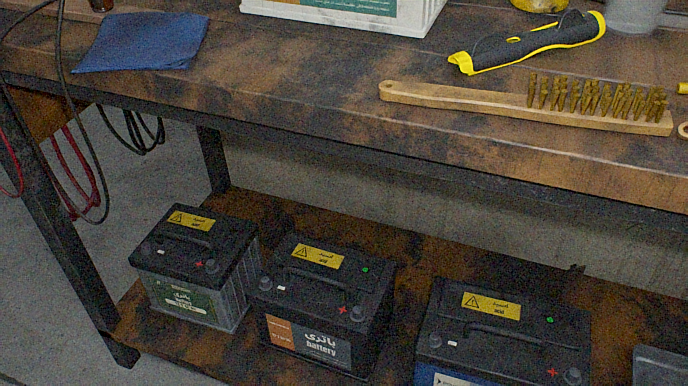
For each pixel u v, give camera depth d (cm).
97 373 127.6
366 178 137.5
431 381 97.2
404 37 63.7
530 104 49.3
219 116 63.4
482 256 130.2
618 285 122.5
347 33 65.0
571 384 86.8
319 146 60.5
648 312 117.0
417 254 131.4
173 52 61.8
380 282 103.5
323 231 138.2
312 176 144.4
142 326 118.9
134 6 70.1
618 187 47.0
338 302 100.4
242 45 63.6
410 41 62.9
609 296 120.4
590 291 121.6
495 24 65.3
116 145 193.9
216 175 146.2
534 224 126.7
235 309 115.8
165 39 63.8
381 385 106.8
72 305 142.4
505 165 50.0
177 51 61.9
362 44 62.8
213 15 70.0
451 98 51.4
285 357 112.1
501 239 133.5
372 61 59.8
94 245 158.1
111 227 163.3
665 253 118.3
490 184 55.0
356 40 63.6
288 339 108.3
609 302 119.2
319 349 105.9
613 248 122.6
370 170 135.2
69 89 70.7
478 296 99.5
